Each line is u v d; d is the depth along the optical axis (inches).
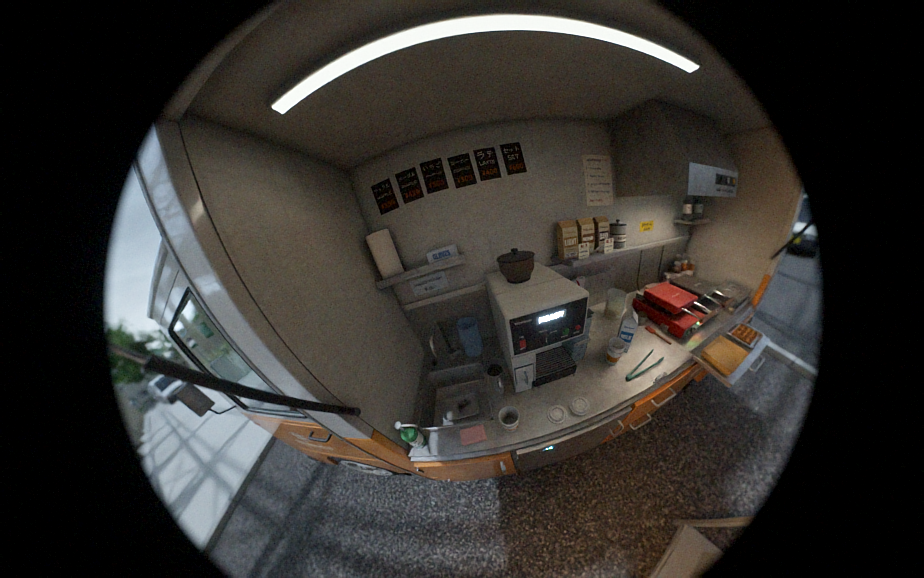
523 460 21.47
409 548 20.99
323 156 15.01
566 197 26.83
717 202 17.81
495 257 32.24
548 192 26.45
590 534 16.56
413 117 15.00
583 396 21.34
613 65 6.52
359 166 21.95
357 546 20.04
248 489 26.39
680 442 22.15
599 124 19.01
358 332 20.10
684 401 29.48
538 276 25.47
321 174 15.81
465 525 25.68
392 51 5.27
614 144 20.31
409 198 25.90
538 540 19.23
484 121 19.59
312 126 9.47
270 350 8.45
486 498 31.18
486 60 8.00
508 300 21.37
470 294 35.61
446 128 19.78
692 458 17.32
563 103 14.92
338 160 17.69
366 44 4.12
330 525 23.88
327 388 12.76
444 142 21.67
